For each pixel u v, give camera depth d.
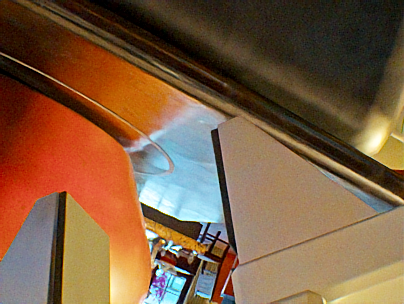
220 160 0.131
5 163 0.267
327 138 0.246
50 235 0.137
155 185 0.446
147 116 0.278
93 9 0.215
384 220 0.099
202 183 0.372
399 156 0.455
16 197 0.262
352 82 0.278
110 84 0.254
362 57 0.281
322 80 0.274
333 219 0.108
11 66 0.289
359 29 0.281
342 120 0.280
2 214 0.257
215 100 0.230
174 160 0.342
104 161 0.314
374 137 0.289
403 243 0.095
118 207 0.311
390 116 0.290
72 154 0.296
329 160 0.246
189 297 11.309
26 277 0.131
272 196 0.117
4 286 0.132
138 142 0.335
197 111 0.242
